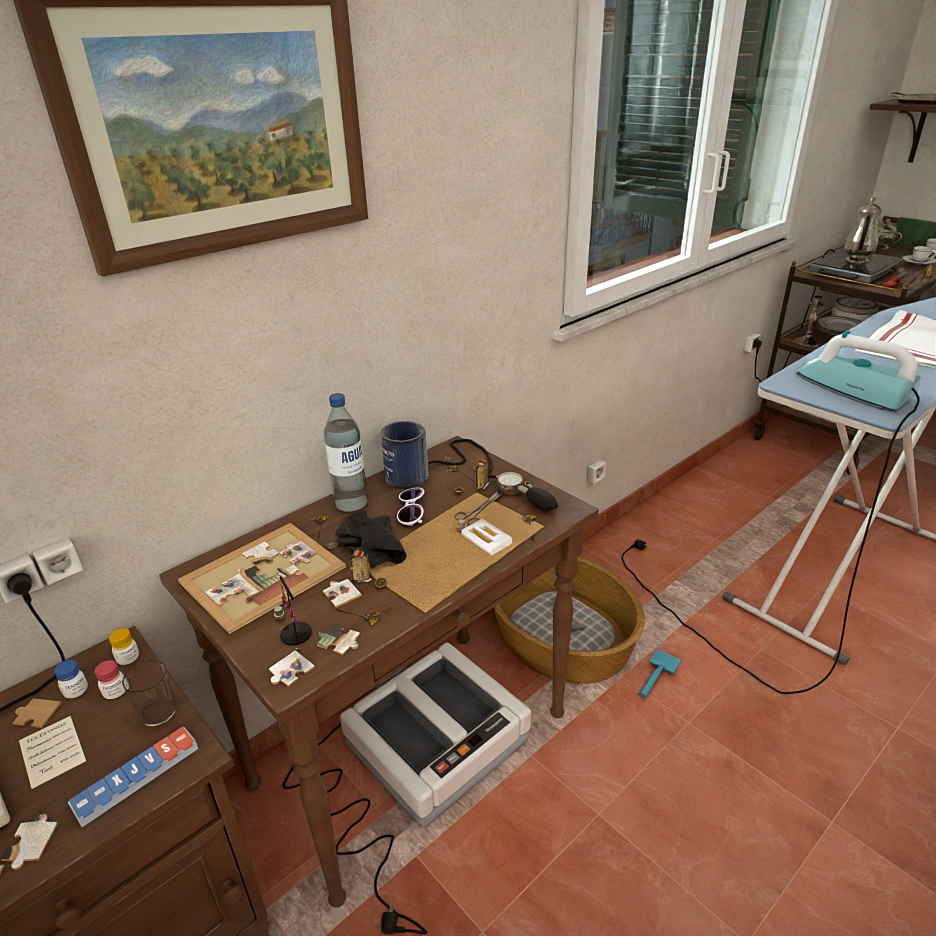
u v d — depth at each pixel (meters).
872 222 2.792
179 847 1.267
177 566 1.532
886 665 2.169
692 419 2.983
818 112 2.720
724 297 2.773
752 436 3.368
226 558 1.536
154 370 1.369
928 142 3.128
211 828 1.300
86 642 1.489
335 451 1.595
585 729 2.004
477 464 1.851
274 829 1.781
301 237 1.471
